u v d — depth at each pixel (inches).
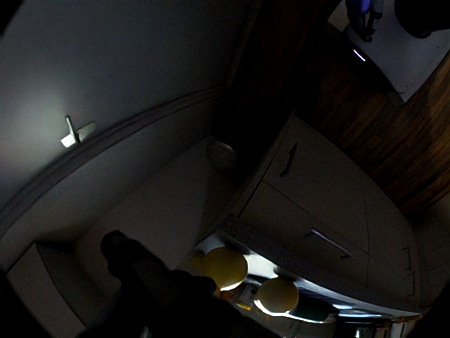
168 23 15.17
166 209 29.67
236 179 41.58
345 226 13.07
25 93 4.23
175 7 13.69
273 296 6.78
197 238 27.57
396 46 8.14
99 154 15.92
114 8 7.75
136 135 21.16
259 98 38.25
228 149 32.12
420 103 12.68
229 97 43.27
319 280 7.00
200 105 33.13
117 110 18.18
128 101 19.14
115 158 19.79
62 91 8.70
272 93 35.43
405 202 22.84
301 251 10.02
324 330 13.59
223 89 41.06
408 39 5.92
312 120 33.13
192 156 42.25
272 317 17.52
